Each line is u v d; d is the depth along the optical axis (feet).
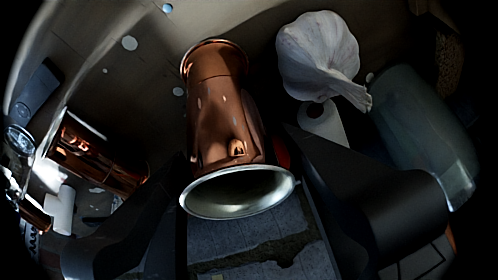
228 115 0.293
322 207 0.242
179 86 0.493
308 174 0.236
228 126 0.281
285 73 0.407
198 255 1.008
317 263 0.712
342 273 0.192
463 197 0.350
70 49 0.333
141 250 0.192
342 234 0.218
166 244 0.260
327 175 0.185
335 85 0.341
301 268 0.734
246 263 0.863
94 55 0.368
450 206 0.380
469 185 0.343
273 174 0.333
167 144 0.636
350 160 0.192
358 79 0.579
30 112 0.371
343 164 0.190
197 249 1.030
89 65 0.381
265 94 0.566
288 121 0.665
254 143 0.271
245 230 0.949
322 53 0.339
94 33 0.331
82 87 0.415
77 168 0.424
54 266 1.482
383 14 0.411
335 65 0.352
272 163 0.263
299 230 0.821
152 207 0.235
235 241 0.946
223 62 0.386
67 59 0.347
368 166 0.174
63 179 0.655
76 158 0.412
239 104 0.313
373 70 0.559
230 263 0.900
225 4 0.366
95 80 0.414
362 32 0.454
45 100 0.369
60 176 0.640
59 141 0.369
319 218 0.239
